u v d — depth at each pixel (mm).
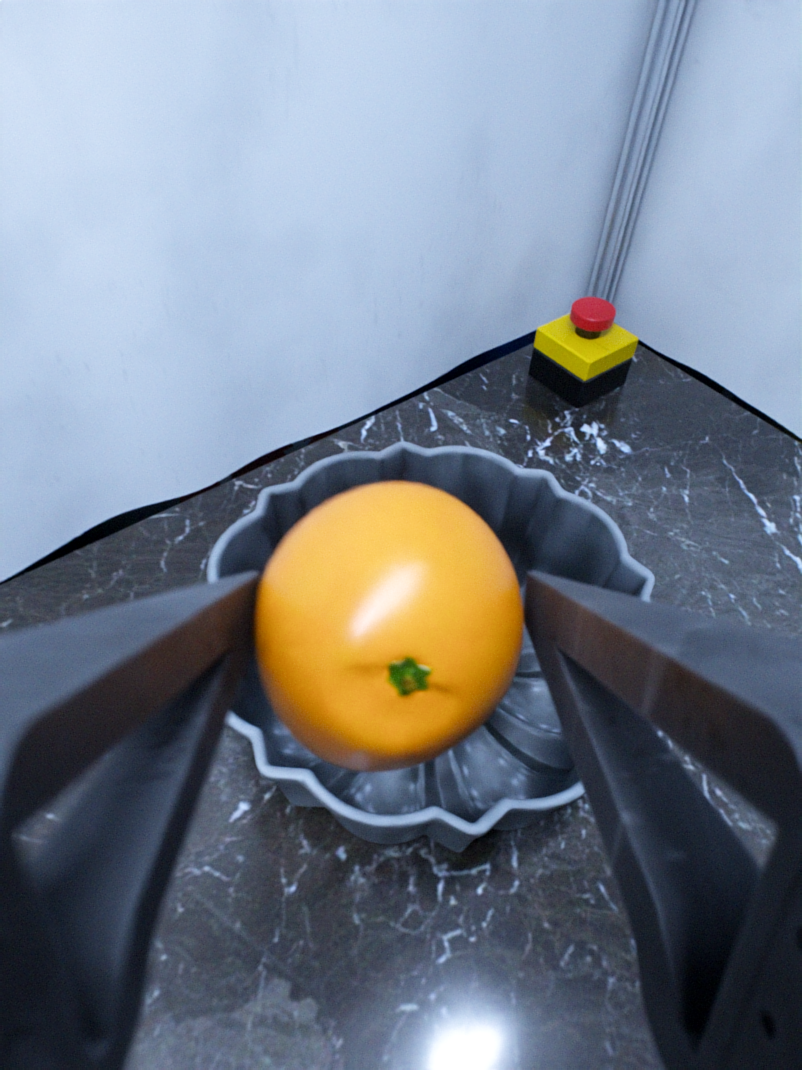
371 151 492
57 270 421
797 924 59
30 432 472
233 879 390
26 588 516
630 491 600
